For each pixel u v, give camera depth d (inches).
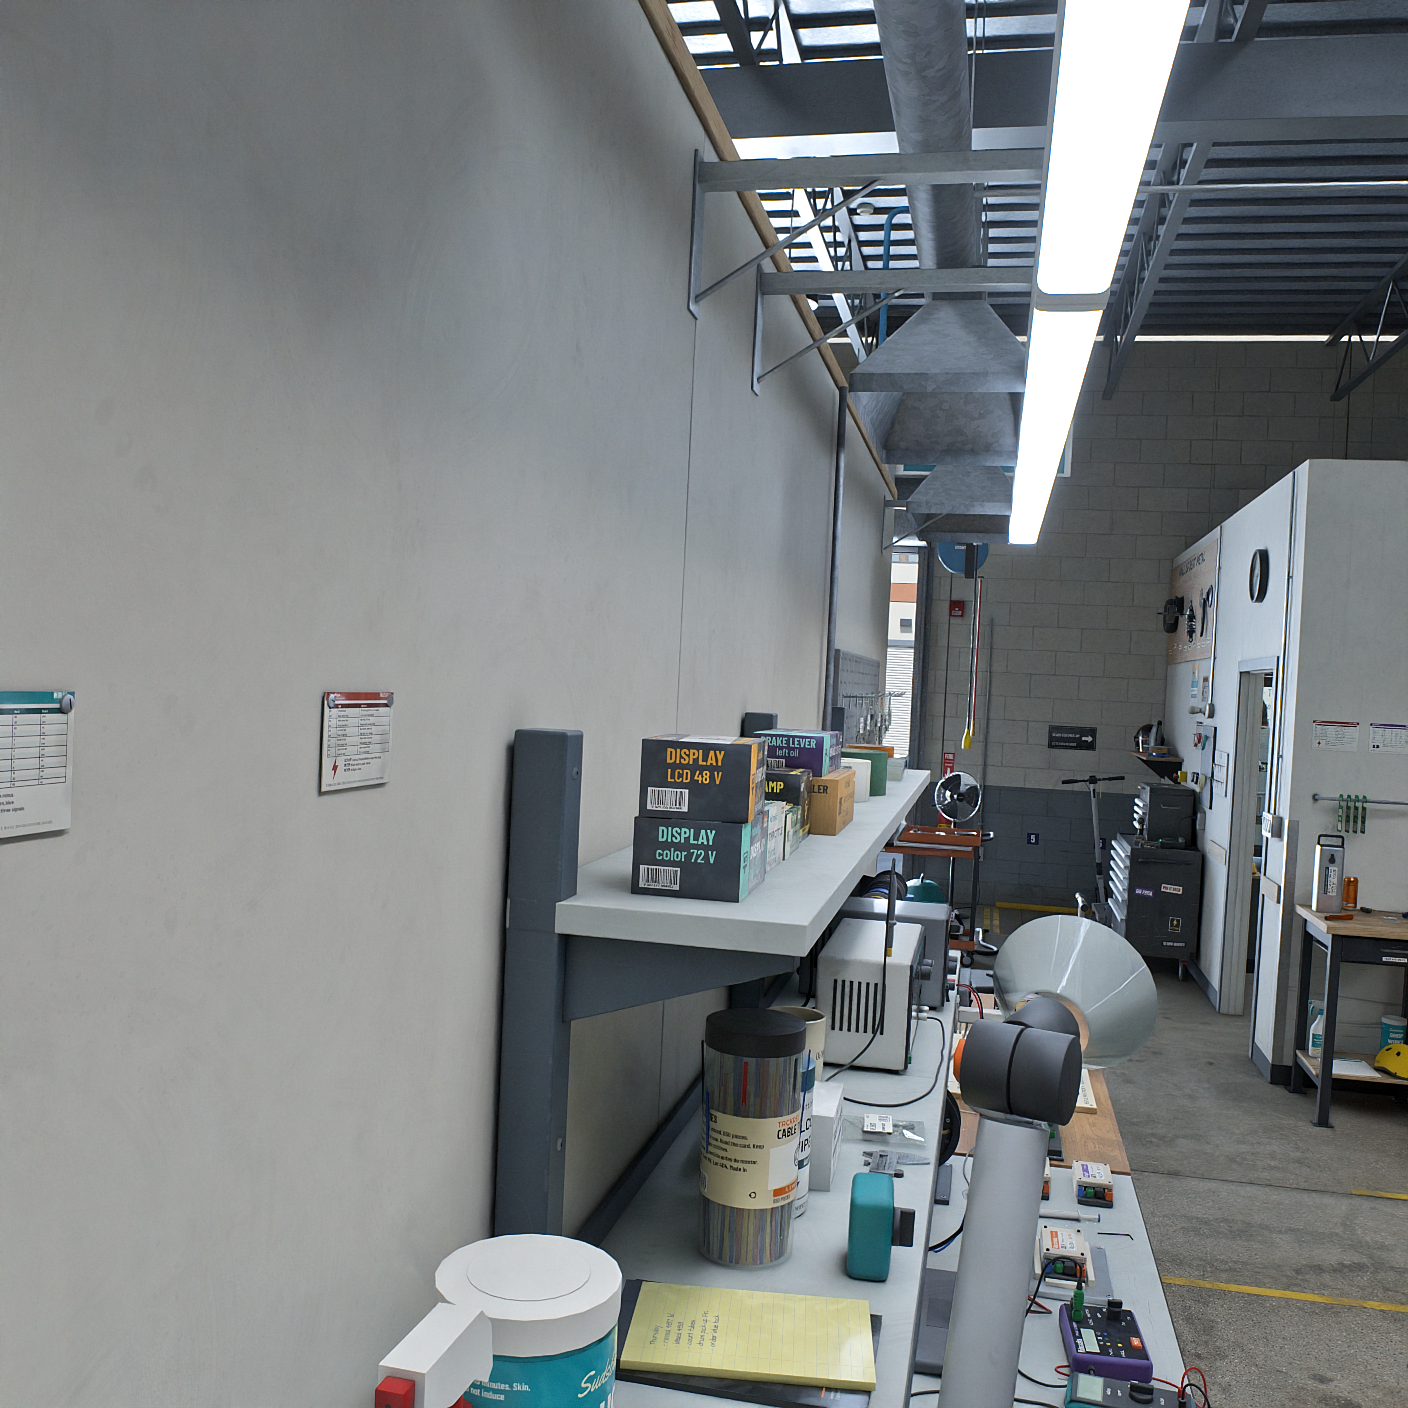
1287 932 240.63
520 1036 35.42
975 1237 32.68
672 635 52.96
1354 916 227.12
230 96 21.27
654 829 36.88
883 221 325.10
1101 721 425.57
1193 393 417.10
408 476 28.66
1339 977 238.72
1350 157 273.51
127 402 19.24
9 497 17.01
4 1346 17.59
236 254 21.75
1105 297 55.32
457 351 30.82
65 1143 18.71
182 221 20.25
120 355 19.02
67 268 17.80
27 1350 18.05
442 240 29.64
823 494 95.37
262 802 23.54
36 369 17.35
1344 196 294.91
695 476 55.43
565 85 37.02
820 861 45.81
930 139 63.70
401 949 29.58
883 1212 43.26
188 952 21.52
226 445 21.82
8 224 16.66
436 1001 31.66
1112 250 49.52
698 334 54.59
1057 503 427.58
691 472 54.68
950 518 151.26
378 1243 29.10
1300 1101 231.55
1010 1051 33.30
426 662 30.11
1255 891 341.69
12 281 16.80
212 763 21.94
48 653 17.91
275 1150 24.54
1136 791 423.39
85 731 18.75
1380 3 209.06
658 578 50.30
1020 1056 33.10
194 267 20.64
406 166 27.66
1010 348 78.47
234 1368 23.41
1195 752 354.08
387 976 28.94
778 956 34.41
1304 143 265.25
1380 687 236.29
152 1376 20.97
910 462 101.77
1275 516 265.54
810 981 79.92
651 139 46.03
